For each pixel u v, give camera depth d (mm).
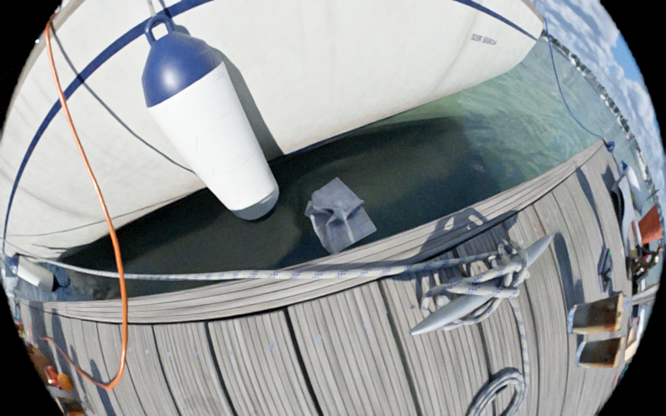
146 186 472
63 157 166
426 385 175
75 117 142
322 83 447
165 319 210
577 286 188
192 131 240
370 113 710
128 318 200
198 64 187
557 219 256
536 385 126
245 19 225
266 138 578
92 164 255
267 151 670
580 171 314
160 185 515
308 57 355
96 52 96
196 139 254
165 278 263
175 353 189
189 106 210
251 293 233
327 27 300
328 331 214
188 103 206
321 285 237
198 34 207
